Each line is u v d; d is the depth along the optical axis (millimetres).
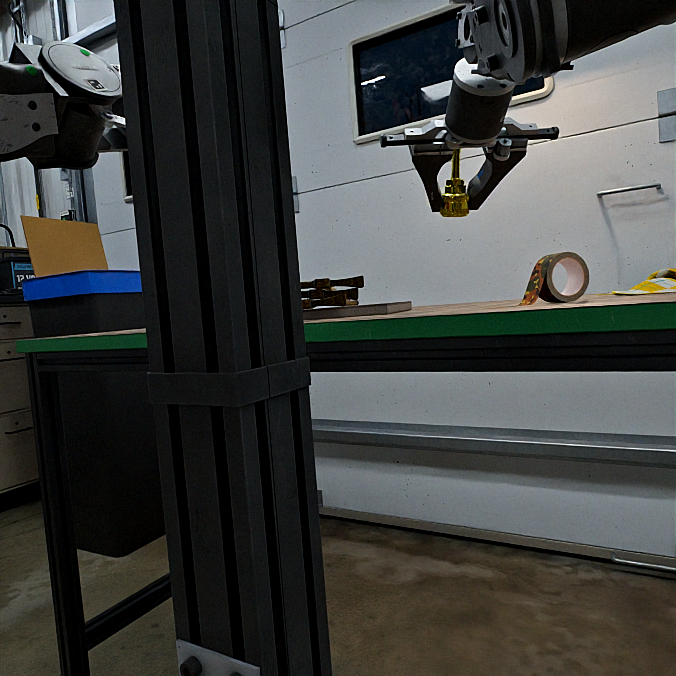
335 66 1863
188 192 256
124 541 1864
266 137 278
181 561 282
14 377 2410
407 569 1625
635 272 1460
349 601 1475
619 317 471
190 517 275
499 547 1719
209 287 265
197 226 262
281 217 289
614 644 1214
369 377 1904
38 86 383
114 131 518
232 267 251
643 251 1446
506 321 522
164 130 260
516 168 1591
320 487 2054
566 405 1579
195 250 257
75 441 1885
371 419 1915
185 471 274
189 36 247
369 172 1833
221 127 248
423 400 1807
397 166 1780
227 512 271
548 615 1341
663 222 1417
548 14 231
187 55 259
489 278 1660
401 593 1495
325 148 1912
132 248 2470
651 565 1464
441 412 1779
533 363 522
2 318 2375
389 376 1864
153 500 1976
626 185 1452
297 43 1931
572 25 236
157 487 1994
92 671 1263
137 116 269
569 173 1520
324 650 307
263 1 283
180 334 267
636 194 1443
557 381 1586
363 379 1917
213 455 263
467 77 472
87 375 1810
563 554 1627
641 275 1453
